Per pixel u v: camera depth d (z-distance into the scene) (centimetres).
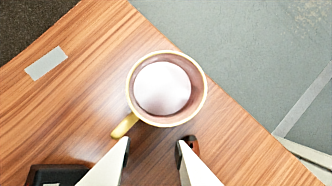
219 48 140.4
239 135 51.0
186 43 134.9
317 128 159.0
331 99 162.9
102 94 43.4
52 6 115.1
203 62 137.4
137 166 44.9
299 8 157.2
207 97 49.2
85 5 42.9
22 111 39.6
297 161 55.0
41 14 113.6
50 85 40.9
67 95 41.7
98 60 43.4
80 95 42.3
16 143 39.2
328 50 163.2
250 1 147.0
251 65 146.1
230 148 50.3
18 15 110.8
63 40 41.7
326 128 161.1
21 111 39.5
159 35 46.7
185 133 47.7
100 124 43.2
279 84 151.5
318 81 159.9
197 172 19.4
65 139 41.4
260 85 147.5
